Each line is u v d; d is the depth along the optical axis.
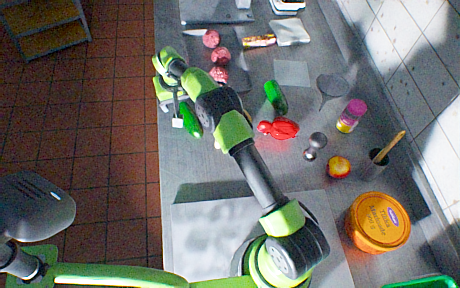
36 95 2.113
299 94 1.095
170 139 0.959
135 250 1.649
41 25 2.117
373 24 1.048
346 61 1.191
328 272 0.776
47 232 0.348
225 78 1.047
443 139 0.803
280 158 0.956
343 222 0.865
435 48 0.805
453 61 0.756
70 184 1.807
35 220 0.330
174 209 0.829
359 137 1.020
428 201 0.839
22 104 2.066
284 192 0.898
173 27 1.223
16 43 2.102
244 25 1.262
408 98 0.916
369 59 1.085
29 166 1.844
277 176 0.923
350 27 1.185
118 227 1.704
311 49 1.220
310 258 0.490
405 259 0.825
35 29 2.109
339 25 1.220
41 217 0.336
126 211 1.753
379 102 1.016
